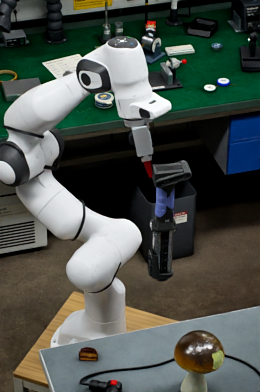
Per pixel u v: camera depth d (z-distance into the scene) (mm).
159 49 4254
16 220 4418
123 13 4575
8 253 4544
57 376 2877
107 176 4985
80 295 3436
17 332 4170
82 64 2702
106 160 4949
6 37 4303
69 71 3966
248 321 3047
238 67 4210
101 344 2972
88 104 3990
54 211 3022
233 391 2838
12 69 4188
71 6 4403
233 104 4010
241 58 4244
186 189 4483
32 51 4300
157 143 4924
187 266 4483
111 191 4894
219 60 4252
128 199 4560
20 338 4144
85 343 2975
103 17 4559
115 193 4882
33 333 4166
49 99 2859
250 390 2841
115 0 4443
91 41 4368
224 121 4163
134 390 2838
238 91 4068
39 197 3029
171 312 4263
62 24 4344
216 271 4459
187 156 5063
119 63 2639
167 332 3010
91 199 4845
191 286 4385
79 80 2725
